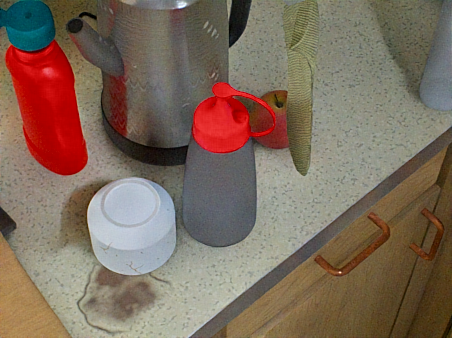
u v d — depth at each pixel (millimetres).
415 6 1207
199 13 899
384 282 1417
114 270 977
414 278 1548
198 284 977
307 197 1041
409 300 1625
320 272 1199
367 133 1093
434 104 1120
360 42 1170
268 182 1050
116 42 927
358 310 1416
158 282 977
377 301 1461
